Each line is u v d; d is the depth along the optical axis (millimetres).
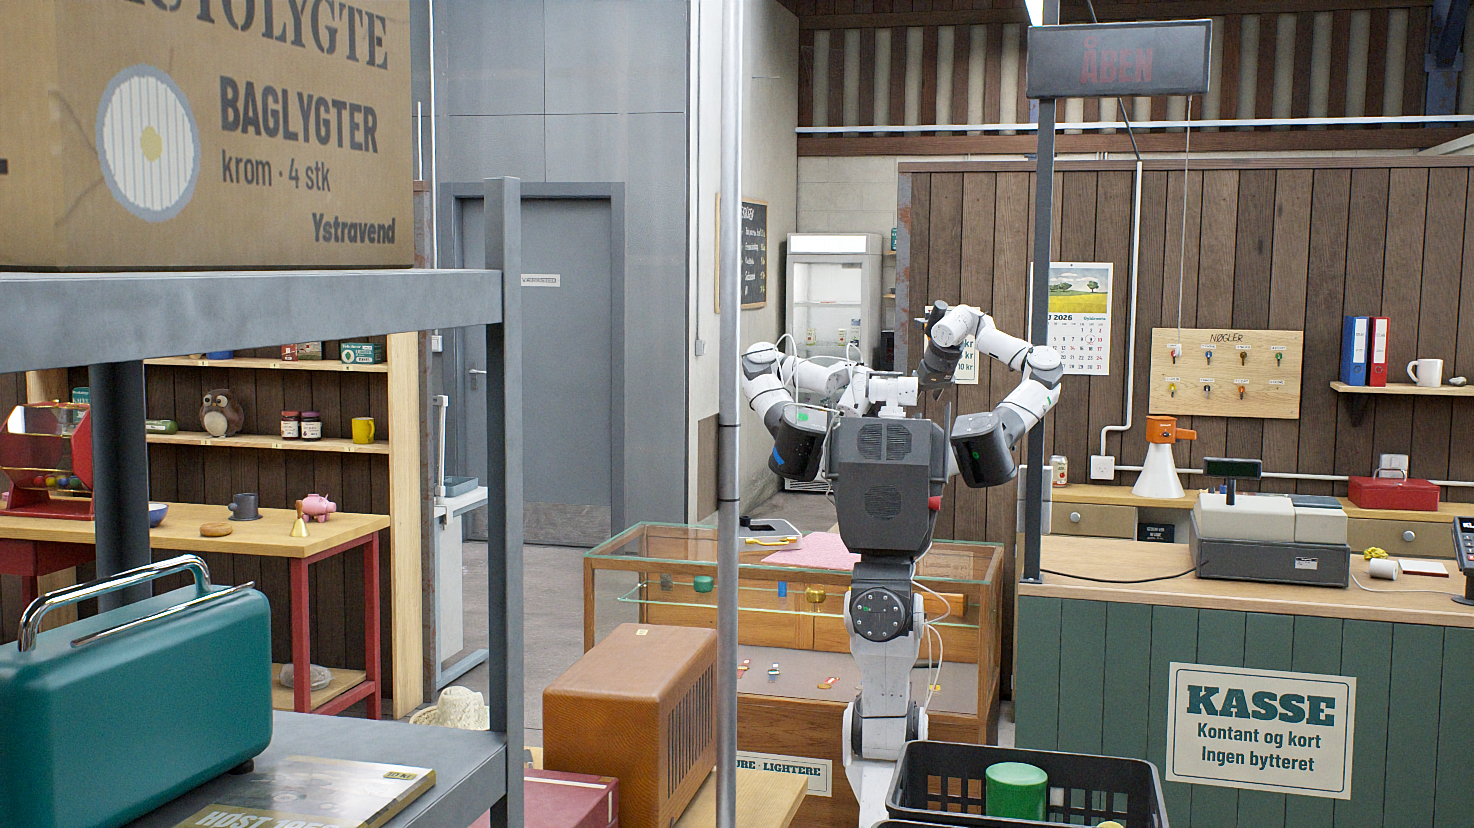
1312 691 3344
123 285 734
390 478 5084
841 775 3666
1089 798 2296
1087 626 3462
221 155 935
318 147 1048
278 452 5418
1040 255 3432
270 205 991
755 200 9197
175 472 5542
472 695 5054
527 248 8121
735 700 2158
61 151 794
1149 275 5158
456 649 5658
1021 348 3345
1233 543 3532
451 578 5589
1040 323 3448
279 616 5491
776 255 9944
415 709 5299
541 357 8168
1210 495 3642
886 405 3354
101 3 822
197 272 884
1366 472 5041
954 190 5304
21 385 5679
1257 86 9646
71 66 800
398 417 5093
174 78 886
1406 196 4917
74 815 970
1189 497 5018
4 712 936
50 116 790
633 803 2184
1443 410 4958
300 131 1024
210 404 5294
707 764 2501
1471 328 4910
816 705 3663
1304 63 9557
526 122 7932
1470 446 4949
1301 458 5092
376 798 1076
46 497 5192
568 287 8082
